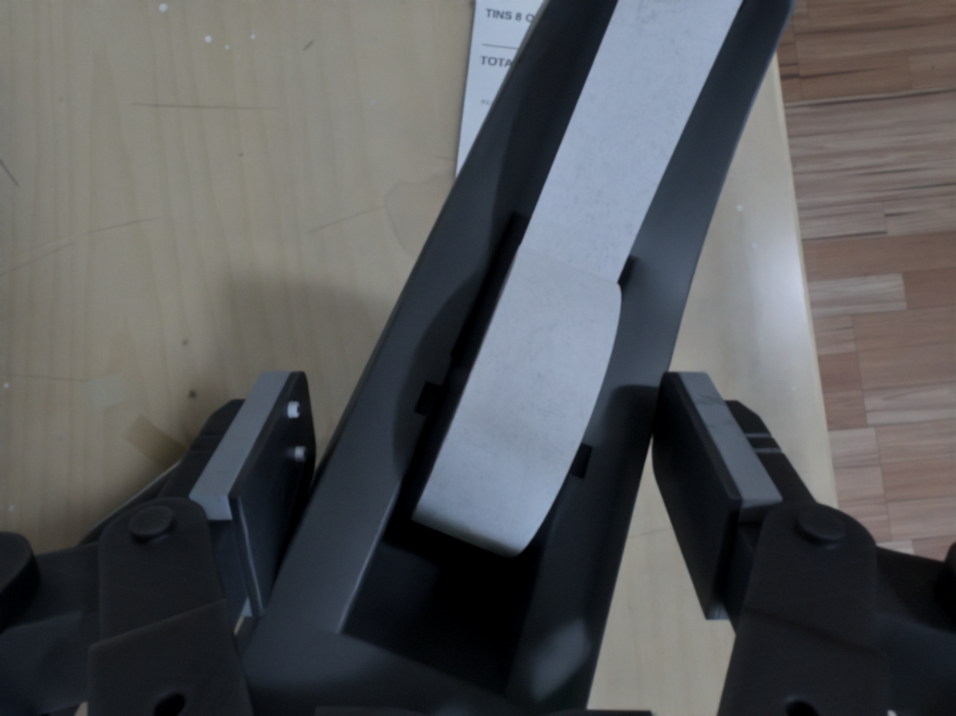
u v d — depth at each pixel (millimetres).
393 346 125
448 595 130
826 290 1213
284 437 111
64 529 285
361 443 117
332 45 303
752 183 300
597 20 127
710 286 297
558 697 105
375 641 105
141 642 63
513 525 110
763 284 297
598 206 124
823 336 1207
